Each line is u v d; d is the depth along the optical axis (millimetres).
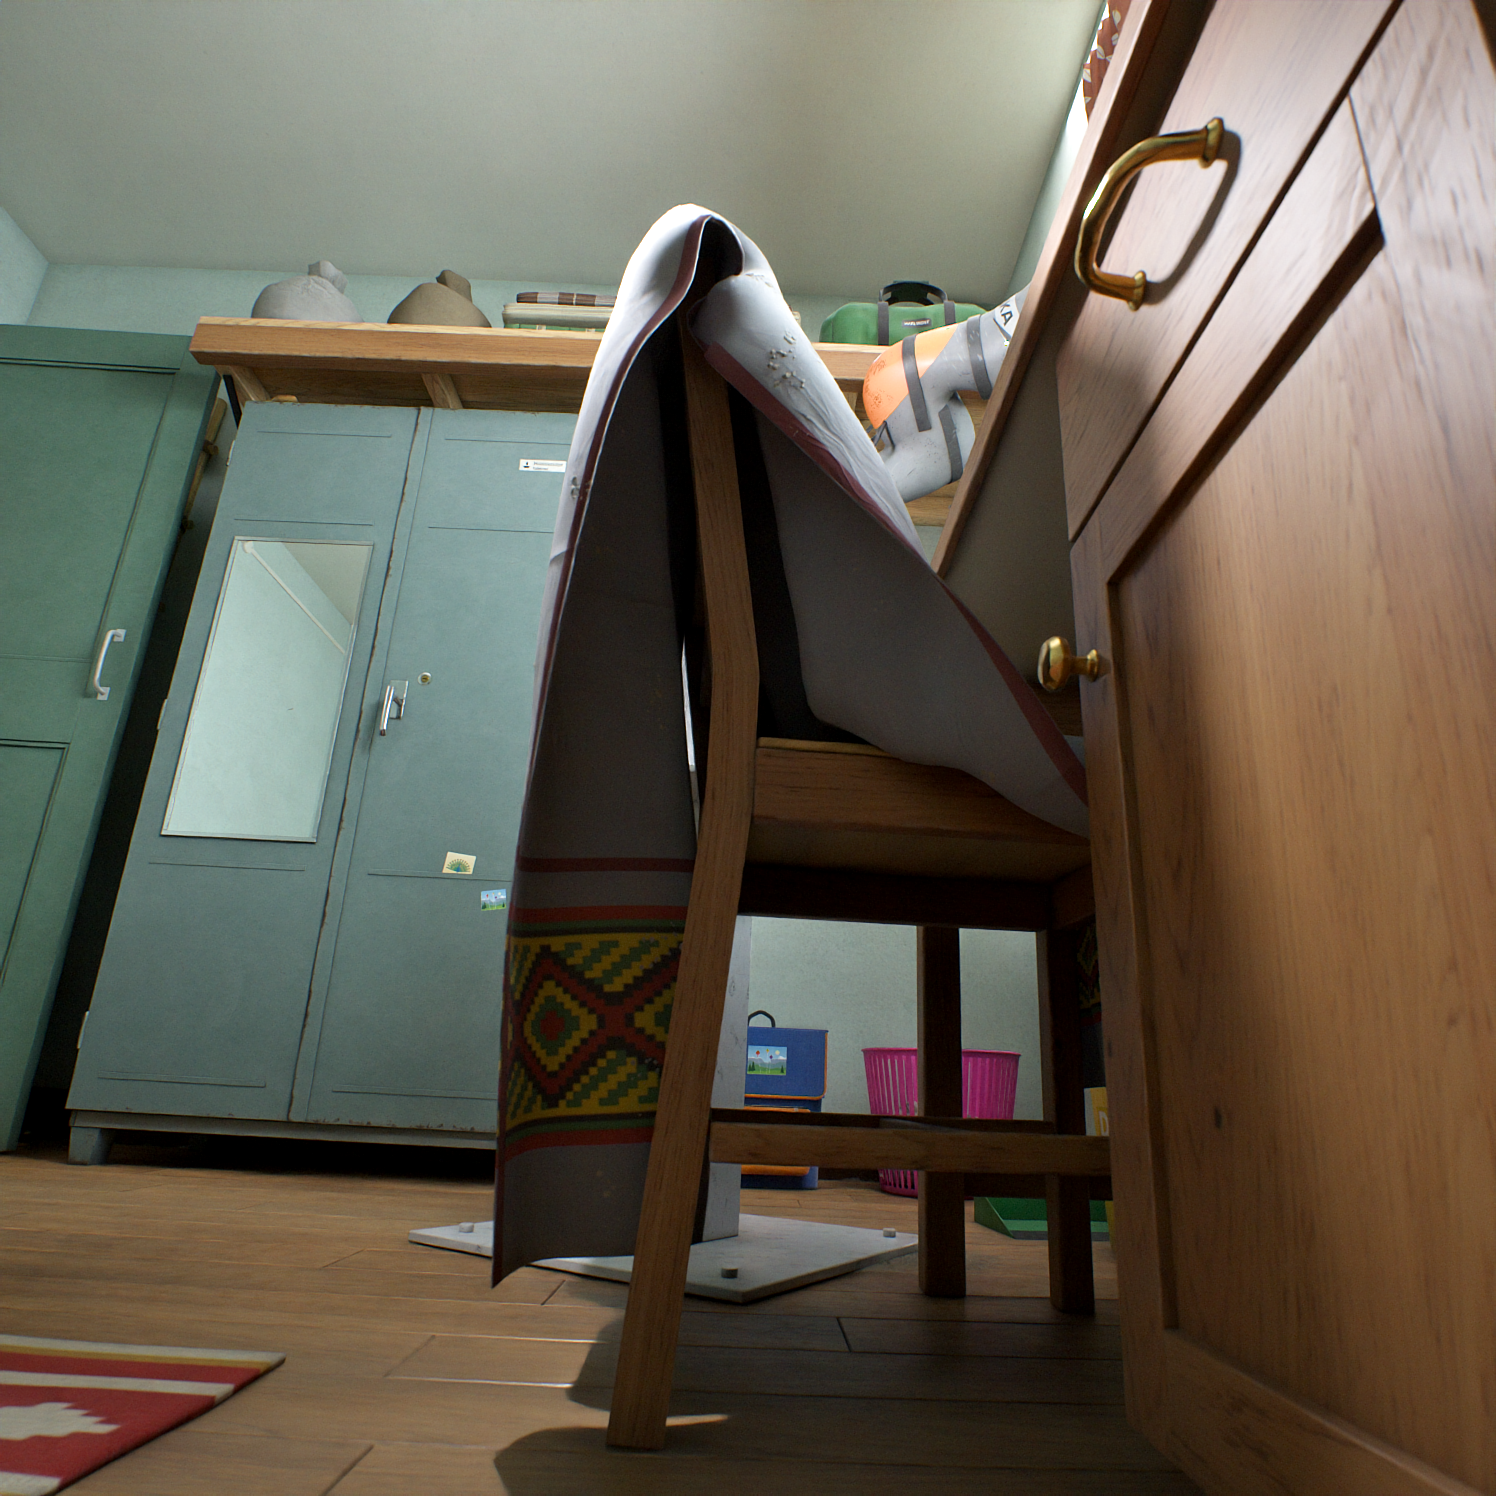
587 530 751
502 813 2015
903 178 2723
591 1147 628
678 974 645
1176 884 471
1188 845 460
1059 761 596
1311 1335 339
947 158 2658
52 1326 735
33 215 2936
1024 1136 630
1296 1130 356
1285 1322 356
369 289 3109
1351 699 336
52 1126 2270
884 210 2827
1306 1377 341
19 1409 539
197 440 2433
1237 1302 391
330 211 2896
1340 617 345
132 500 2373
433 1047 1860
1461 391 277
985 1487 521
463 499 2258
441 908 1948
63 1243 1060
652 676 753
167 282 3100
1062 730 1237
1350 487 342
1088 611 595
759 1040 2113
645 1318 577
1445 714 289
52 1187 1487
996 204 2791
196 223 2951
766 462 799
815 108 2535
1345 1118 327
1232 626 426
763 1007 2409
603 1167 625
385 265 3088
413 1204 1534
